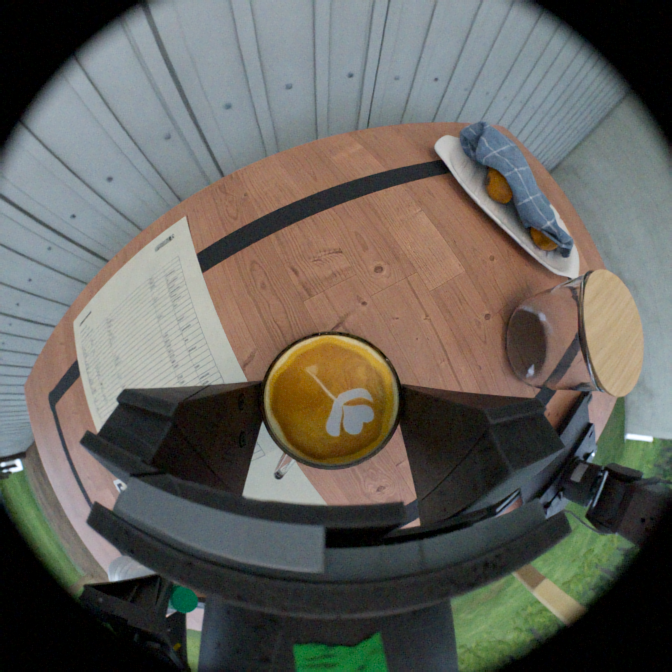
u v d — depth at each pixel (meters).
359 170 0.254
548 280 0.243
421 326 0.221
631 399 0.892
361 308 0.222
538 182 0.289
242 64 0.194
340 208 0.241
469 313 0.226
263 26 0.124
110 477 0.165
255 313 0.217
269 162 0.253
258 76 0.233
